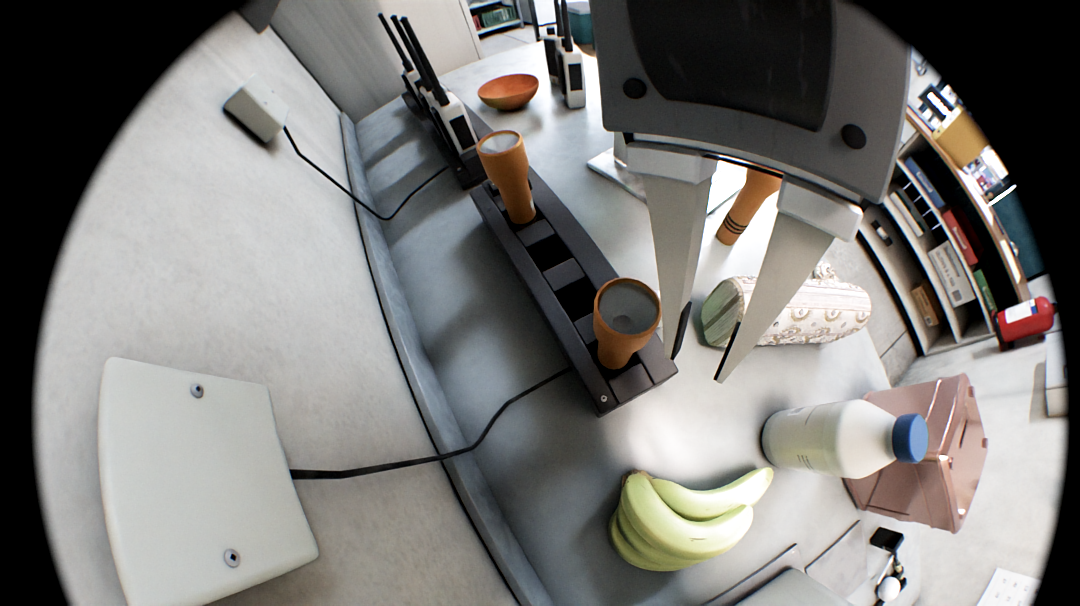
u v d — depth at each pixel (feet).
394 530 0.599
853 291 0.685
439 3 0.758
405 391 0.983
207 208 0.274
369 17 0.630
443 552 0.727
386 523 0.586
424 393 1.004
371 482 0.609
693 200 0.256
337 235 0.892
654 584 1.044
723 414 1.058
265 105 0.326
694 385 1.079
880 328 3.461
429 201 1.289
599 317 0.564
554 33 0.855
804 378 1.017
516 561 0.996
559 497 1.113
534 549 1.110
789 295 0.264
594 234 1.166
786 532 0.984
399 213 1.309
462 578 0.734
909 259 3.015
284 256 0.552
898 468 0.588
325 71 0.922
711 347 1.079
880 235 3.111
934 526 0.451
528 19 4.927
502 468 1.145
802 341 0.917
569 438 1.123
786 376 1.029
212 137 0.224
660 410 1.089
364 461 0.620
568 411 1.130
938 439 0.419
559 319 0.942
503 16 4.575
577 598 1.076
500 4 4.298
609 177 1.159
